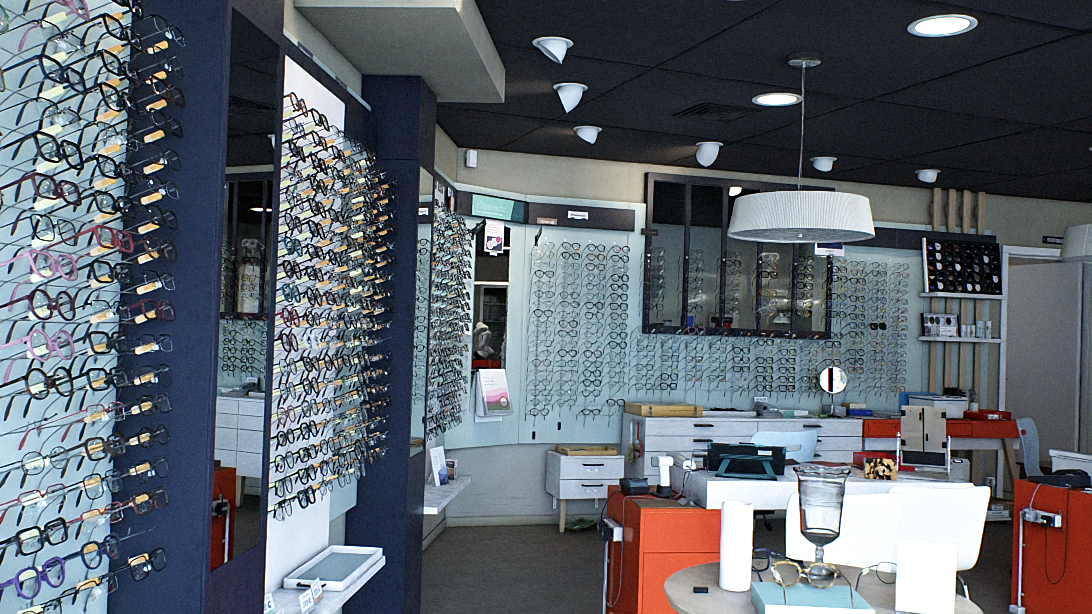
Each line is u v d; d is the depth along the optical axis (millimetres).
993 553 6009
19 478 1731
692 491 3787
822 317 6950
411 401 3981
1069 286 8025
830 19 3587
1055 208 7687
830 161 6270
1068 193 7370
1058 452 4812
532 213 6377
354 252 3395
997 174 6649
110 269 1768
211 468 2046
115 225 2030
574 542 5922
